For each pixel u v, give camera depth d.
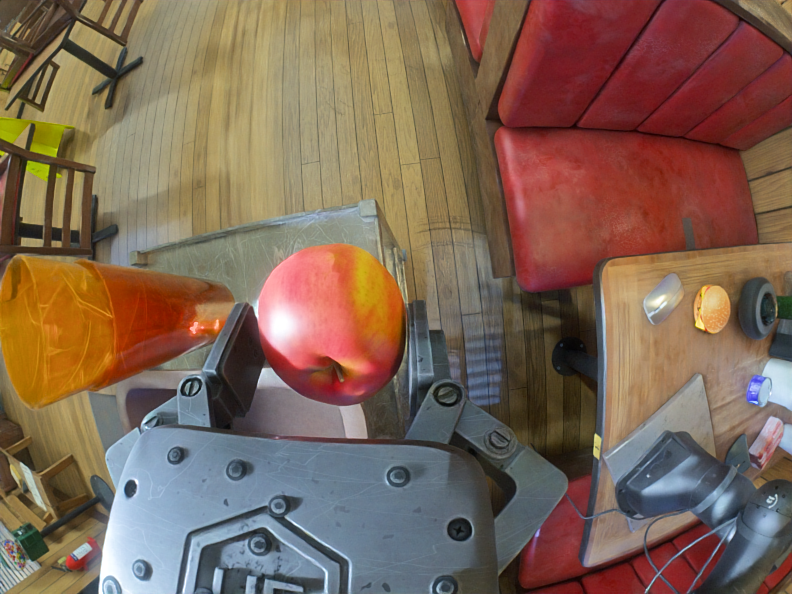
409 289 1.291
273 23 1.306
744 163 0.756
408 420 0.798
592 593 0.706
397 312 0.131
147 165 1.369
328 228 0.467
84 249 0.982
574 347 1.239
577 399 1.253
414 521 0.059
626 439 0.509
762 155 0.639
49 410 1.500
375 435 0.469
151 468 0.062
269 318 0.117
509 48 0.567
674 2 0.263
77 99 1.428
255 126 1.320
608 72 0.514
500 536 0.071
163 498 0.057
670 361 0.509
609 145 0.788
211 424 0.090
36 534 0.692
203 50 1.337
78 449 1.478
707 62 0.382
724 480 0.298
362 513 0.060
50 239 0.803
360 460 0.070
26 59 0.595
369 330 0.116
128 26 0.974
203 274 0.483
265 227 0.473
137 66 1.375
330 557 0.052
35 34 0.562
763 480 0.620
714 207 0.762
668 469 0.430
